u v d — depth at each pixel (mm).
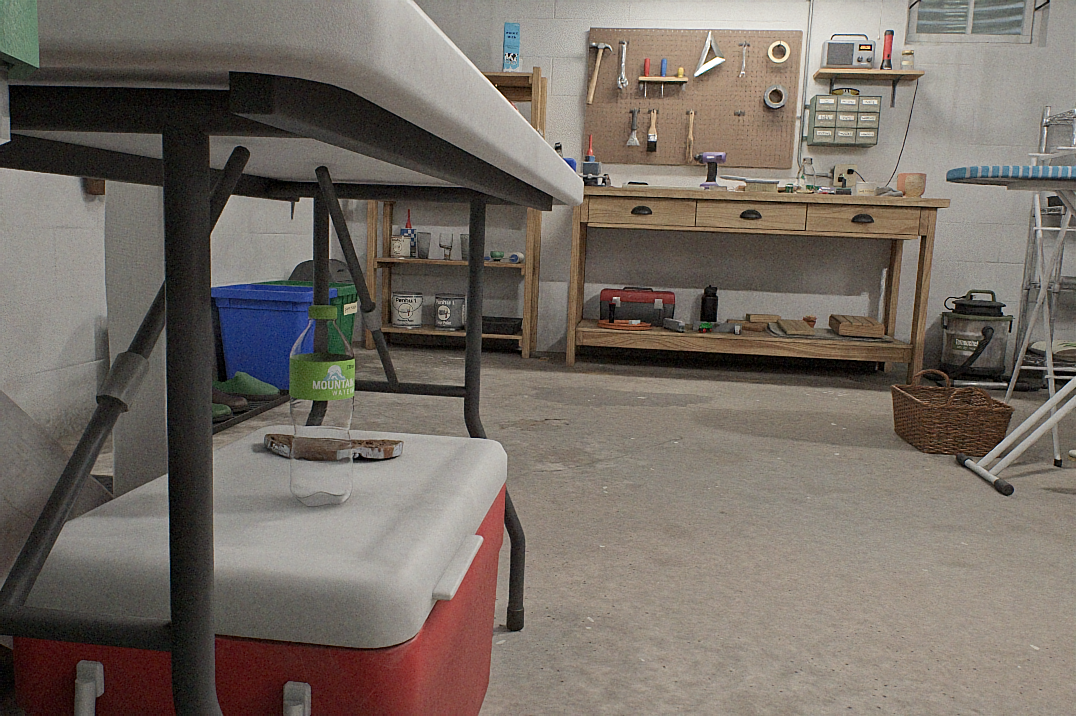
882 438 3017
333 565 727
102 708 731
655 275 4859
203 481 506
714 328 4488
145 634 521
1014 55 4496
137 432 1264
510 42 4501
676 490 2275
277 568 716
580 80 4770
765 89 4637
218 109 470
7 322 2320
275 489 942
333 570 716
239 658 709
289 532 810
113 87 486
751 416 3313
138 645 523
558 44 4758
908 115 4594
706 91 4674
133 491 909
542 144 853
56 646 728
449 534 848
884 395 3929
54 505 582
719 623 1484
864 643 1431
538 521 1980
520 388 3719
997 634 1486
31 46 163
